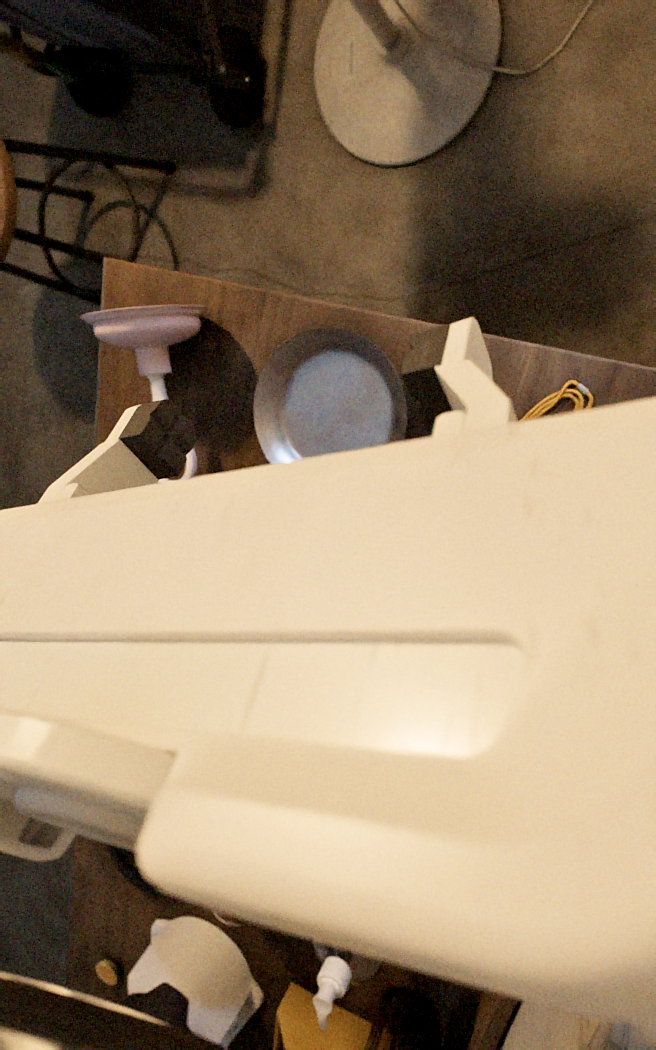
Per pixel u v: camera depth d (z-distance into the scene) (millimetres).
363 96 1295
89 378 1836
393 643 82
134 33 1172
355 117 1318
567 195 1227
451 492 91
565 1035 415
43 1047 72
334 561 93
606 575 71
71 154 1302
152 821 66
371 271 1421
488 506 86
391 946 52
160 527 120
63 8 1109
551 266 1270
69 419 1909
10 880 2735
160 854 63
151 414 177
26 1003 84
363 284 1436
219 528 111
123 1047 77
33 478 2038
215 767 74
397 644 82
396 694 77
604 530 75
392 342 542
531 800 56
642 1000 54
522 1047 525
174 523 119
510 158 1251
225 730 86
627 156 1171
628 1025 313
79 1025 81
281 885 57
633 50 1128
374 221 1390
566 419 90
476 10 1185
